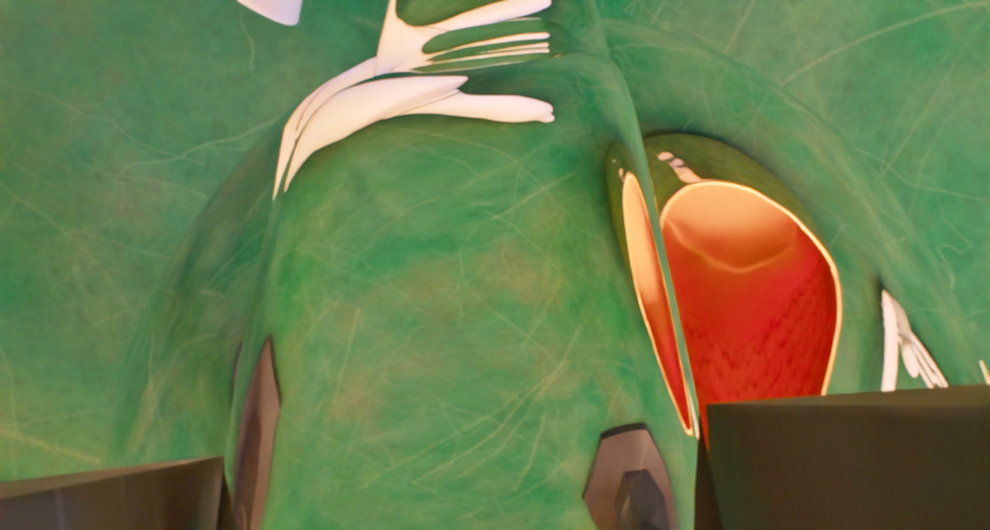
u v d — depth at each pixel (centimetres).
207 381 23.9
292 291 13.4
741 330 22.5
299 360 12.7
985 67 47.9
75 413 52.8
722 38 47.3
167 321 25.8
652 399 12.1
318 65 47.3
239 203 26.6
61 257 50.1
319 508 11.6
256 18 46.6
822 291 23.6
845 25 47.2
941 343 24.9
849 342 23.3
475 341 12.5
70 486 10.1
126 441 25.1
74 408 52.7
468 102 15.9
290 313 13.2
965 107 48.5
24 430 53.1
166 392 24.6
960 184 49.8
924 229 50.5
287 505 11.7
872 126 48.7
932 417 8.6
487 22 25.7
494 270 13.1
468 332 12.6
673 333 12.7
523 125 15.1
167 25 46.6
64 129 48.0
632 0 46.6
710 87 26.7
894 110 48.5
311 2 46.4
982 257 51.0
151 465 12.3
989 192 49.9
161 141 48.3
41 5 46.2
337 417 12.2
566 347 12.4
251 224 25.6
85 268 50.3
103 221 49.5
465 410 12.0
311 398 12.4
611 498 11.4
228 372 23.6
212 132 48.2
